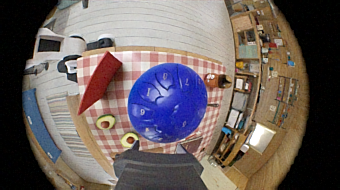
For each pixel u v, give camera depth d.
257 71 1.255
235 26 1.250
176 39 1.000
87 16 0.425
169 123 0.197
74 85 0.657
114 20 0.631
